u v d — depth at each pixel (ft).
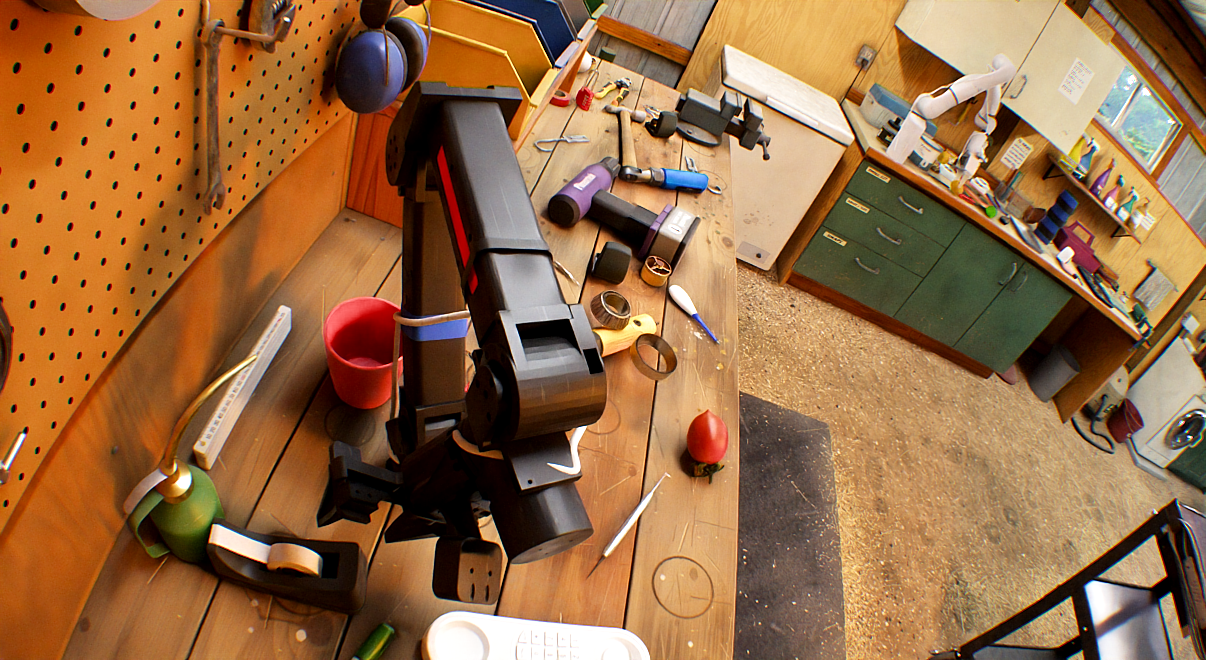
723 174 4.920
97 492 1.330
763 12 8.821
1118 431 11.677
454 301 1.800
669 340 3.257
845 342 9.521
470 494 1.426
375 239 2.958
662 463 2.678
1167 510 3.585
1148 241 9.792
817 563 6.287
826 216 8.939
